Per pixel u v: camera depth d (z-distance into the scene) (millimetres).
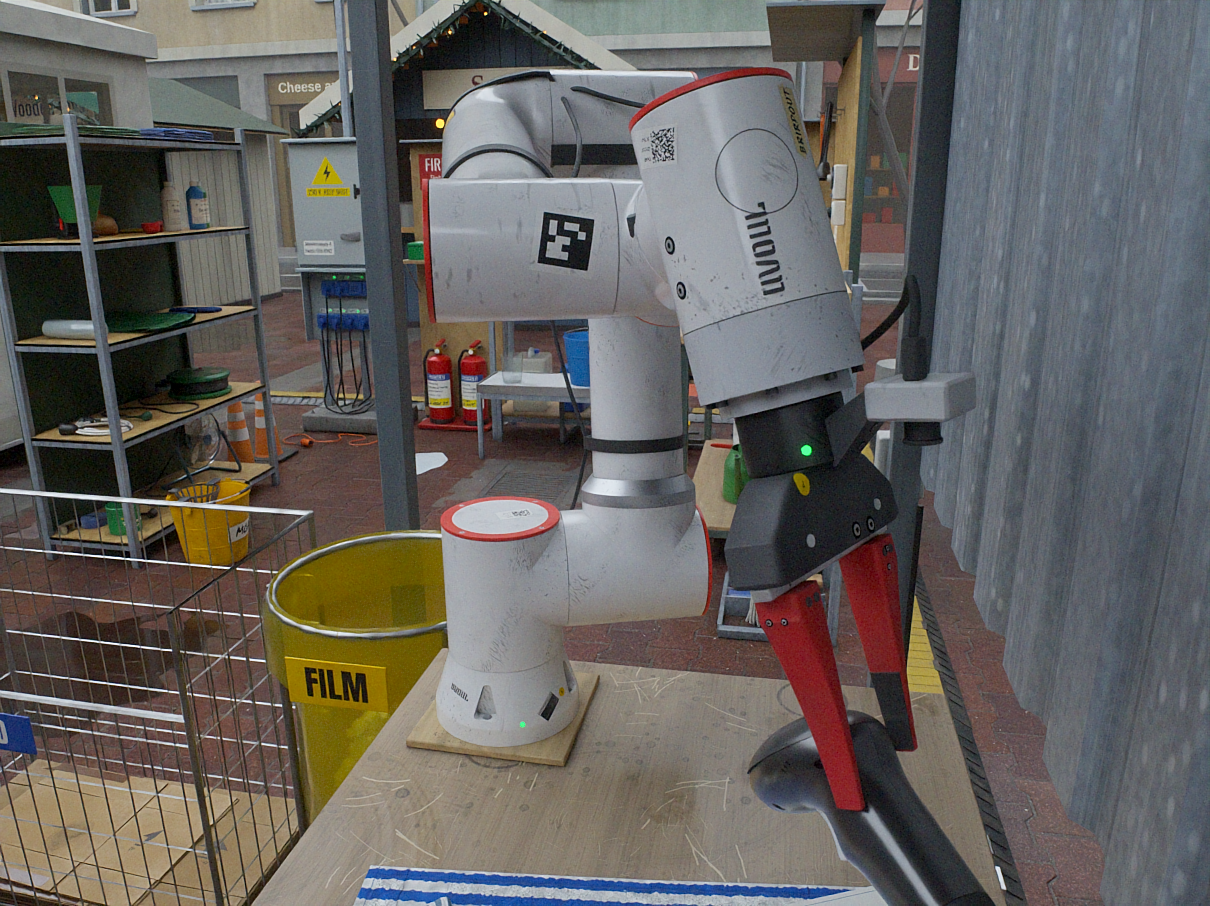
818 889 701
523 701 877
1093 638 623
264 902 692
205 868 1666
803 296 388
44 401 3425
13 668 1953
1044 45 811
